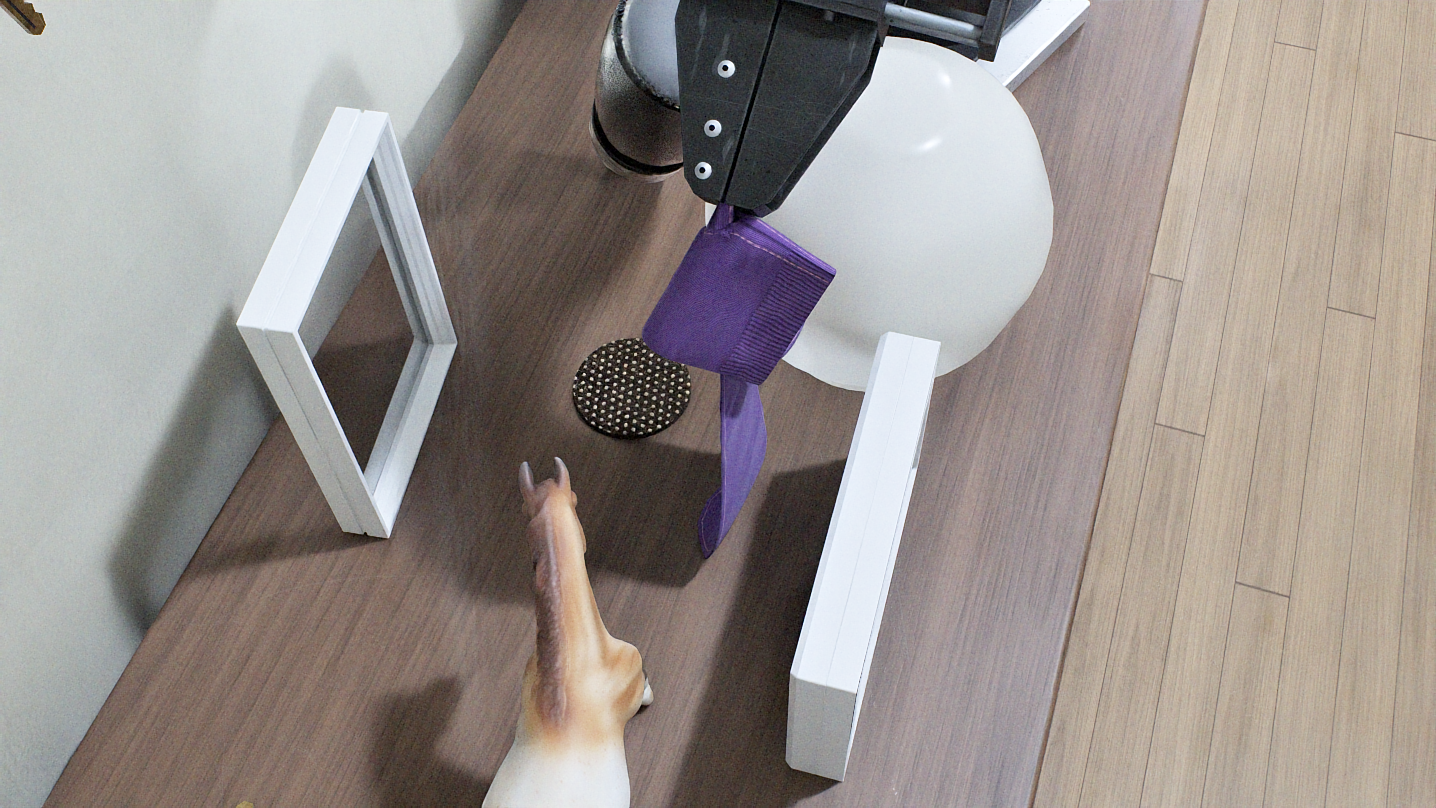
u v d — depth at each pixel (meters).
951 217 0.594
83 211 0.576
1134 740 1.434
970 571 0.658
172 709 0.628
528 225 0.779
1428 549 1.547
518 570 0.662
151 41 0.589
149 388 0.652
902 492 0.566
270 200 0.710
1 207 0.531
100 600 0.659
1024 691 0.625
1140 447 1.625
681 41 0.492
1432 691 1.457
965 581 0.655
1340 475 1.600
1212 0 2.036
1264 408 1.651
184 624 0.650
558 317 0.744
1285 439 1.627
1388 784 1.405
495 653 0.640
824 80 0.485
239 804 0.601
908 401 0.590
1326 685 1.463
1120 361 0.722
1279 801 1.397
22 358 0.564
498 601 0.654
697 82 0.492
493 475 0.691
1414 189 1.832
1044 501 0.678
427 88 0.846
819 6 0.478
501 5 0.917
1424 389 1.662
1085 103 0.822
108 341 0.614
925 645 0.638
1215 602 1.516
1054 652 0.635
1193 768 1.417
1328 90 1.933
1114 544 1.557
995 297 0.622
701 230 0.504
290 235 0.560
